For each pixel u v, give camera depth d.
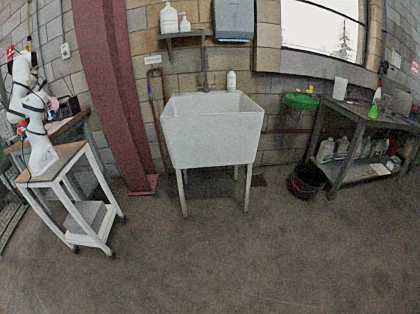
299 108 1.161
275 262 0.992
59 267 0.884
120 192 1.617
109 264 0.989
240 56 1.210
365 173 1.352
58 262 0.917
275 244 1.105
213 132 0.894
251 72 1.293
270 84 1.360
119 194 1.593
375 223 1.060
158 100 1.378
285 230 1.192
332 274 0.831
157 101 1.386
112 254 1.011
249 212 1.369
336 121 1.602
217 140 0.928
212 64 1.240
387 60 1.101
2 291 0.469
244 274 0.949
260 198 1.489
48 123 1.126
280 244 1.100
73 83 1.161
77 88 1.197
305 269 0.911
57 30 0.829
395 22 0.758
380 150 1.481
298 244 1.077
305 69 1.195
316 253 0.990
